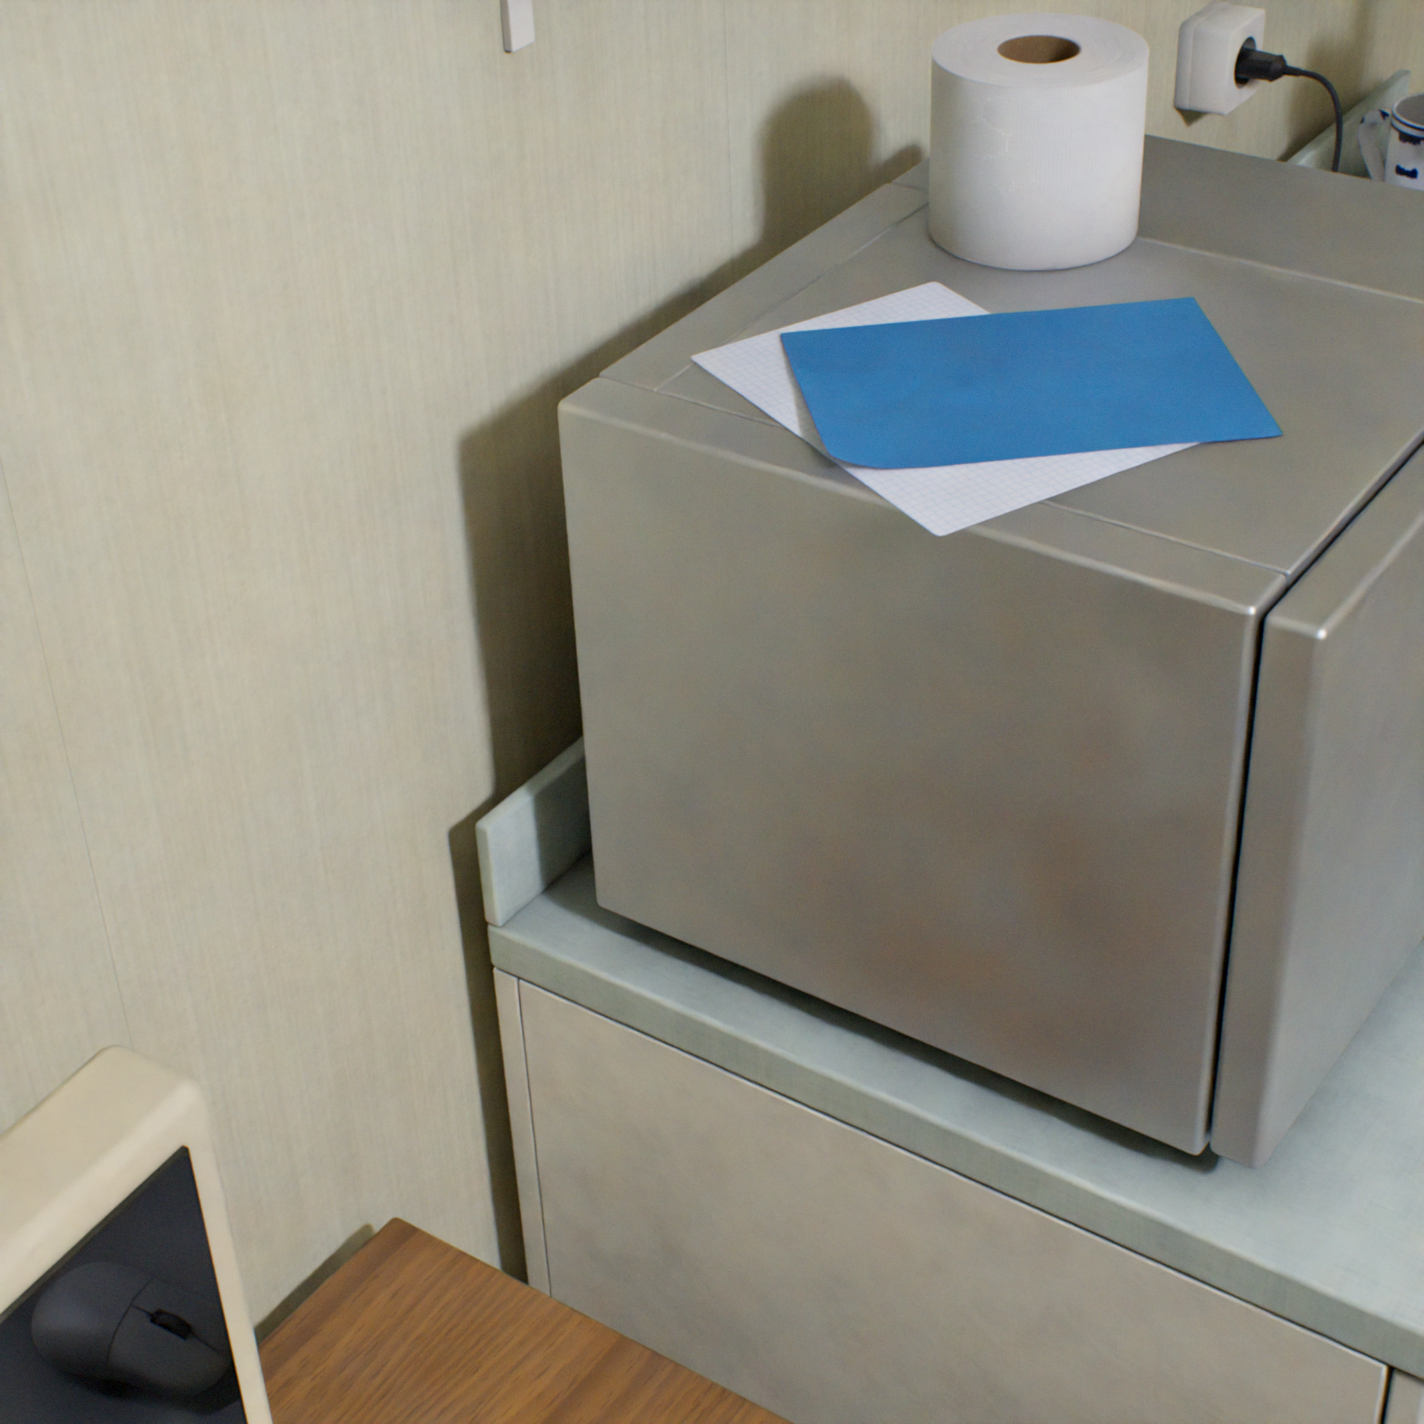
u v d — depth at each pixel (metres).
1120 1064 1.192
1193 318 1.238
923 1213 1.295
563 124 1.277
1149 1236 1.202
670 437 1.163
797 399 1.185
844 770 1.203
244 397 1.141
